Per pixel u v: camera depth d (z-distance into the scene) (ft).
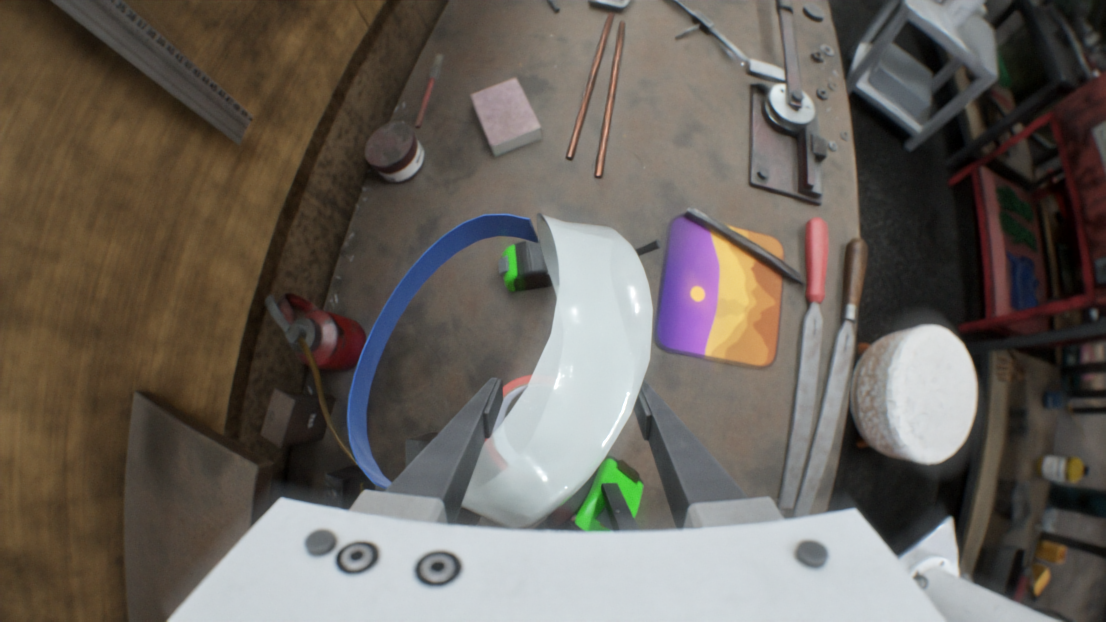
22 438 0.425
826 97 1.521
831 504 3.697
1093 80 1.381
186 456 0.696
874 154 4.263
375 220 1.670
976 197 3.455
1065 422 3.165
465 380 1.515
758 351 1.402
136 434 0.725
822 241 1.350
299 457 1.540
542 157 1.630
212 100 0.741
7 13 0.225
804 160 1.407
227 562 0.169
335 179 1.592
